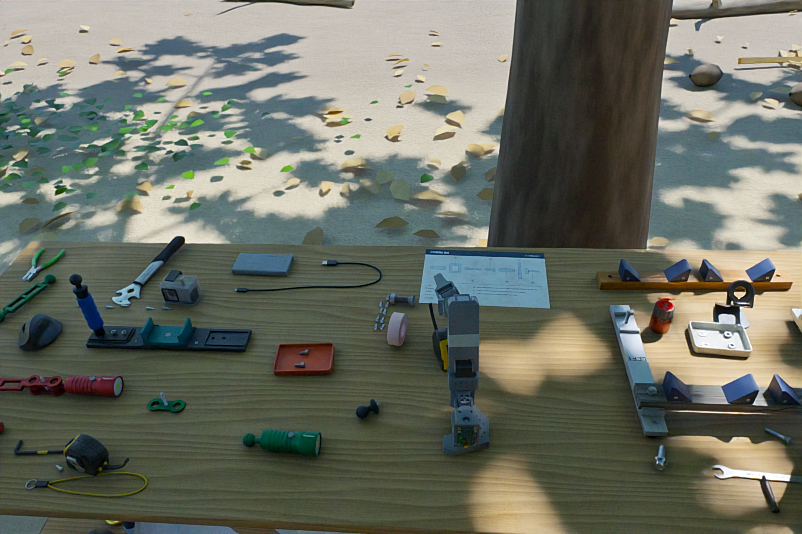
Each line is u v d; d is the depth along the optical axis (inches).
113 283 61.30
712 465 42.96
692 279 57.20
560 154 80.43
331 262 62.15
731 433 44.95
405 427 46.42
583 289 57.99
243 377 50.94
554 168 81.70
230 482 43.30
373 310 56.78
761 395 44.66
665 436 44.96
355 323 55.51
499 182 93.31
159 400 49.09
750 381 43.96
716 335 52.48
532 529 39.81
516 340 53.11
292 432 44.44
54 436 46.96
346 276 60.81
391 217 125.03
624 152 80.15
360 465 43.99
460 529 39.99
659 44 75.21
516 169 86.39
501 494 41.82
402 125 160.88
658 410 44.64
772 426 45.29
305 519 40.92
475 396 48.49
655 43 73.66
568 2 70.13
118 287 60.77
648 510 40.53
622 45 71.92
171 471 44.18
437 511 41.02
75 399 49.75
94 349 54.14
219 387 50.19
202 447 45.69
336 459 44.45
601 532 39.48
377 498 41.93
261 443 44.48
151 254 64.89
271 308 57.51
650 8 70.51
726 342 51.80
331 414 47.63
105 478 43.93
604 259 61.42
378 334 54.30
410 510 41.15
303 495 42.31
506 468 43.37
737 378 44.85
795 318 52.67
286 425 46.97
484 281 59.40
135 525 64.02
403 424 46.64
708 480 42.07
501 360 51.36
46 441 46.63
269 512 41.41
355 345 53.35
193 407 48.66
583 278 59.25
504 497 41.64
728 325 52.66
